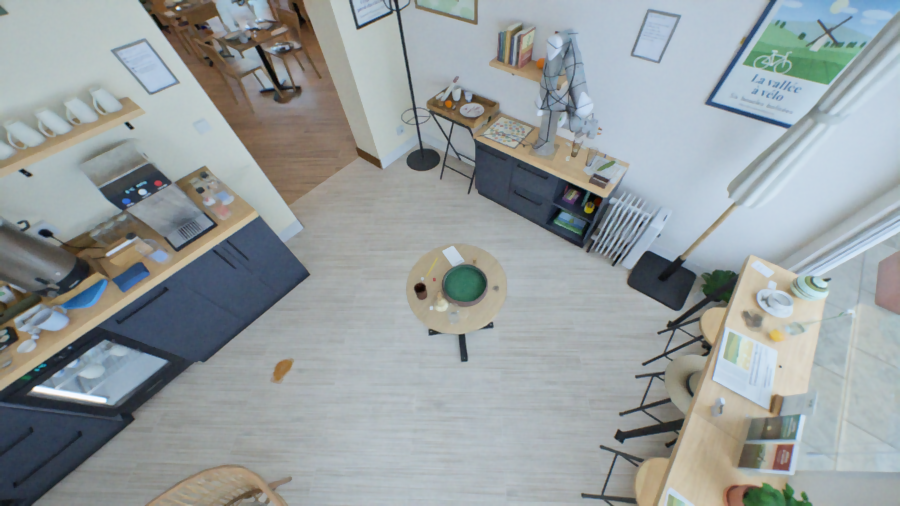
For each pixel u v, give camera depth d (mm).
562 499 1853
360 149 3589
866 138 1522
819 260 1840
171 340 2055
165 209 1819
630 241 2614
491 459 1978
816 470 1128
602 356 2306
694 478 1166
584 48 2036
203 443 2092
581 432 2041
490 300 1773
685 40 1699
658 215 2237
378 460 1999
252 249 2179
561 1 1941
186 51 5404
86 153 1727
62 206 1758
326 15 2420
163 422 2174
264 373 2335
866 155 1560
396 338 2446
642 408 1875
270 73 4414
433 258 1949
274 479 1964
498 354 2345
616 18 1824
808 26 1398
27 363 1522
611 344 2353
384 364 2337
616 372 2240
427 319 1724
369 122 3110
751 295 1566
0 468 1673
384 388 2241
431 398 2192
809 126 1416
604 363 2278
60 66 1515
